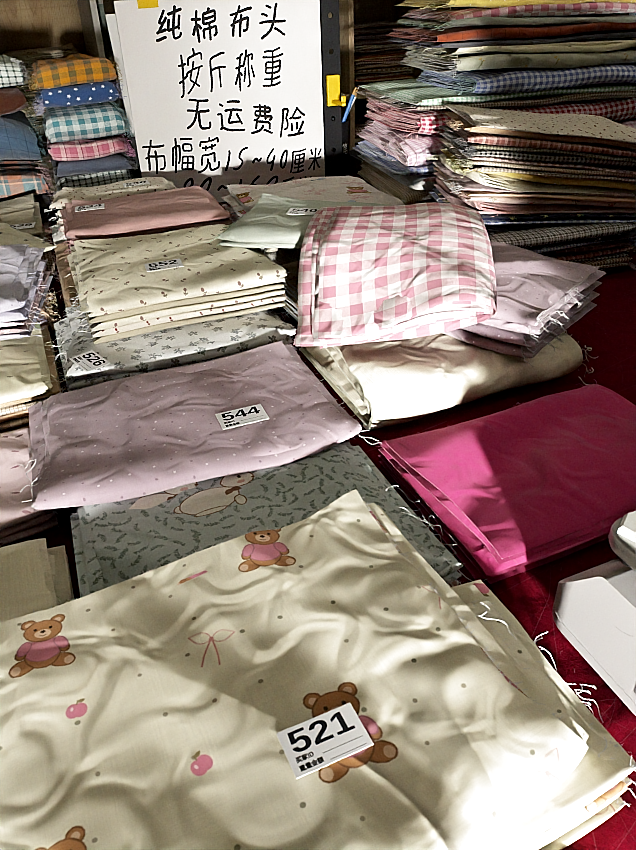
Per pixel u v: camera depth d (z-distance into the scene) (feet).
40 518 1.537
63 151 3.257
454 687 1.015
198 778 0.906
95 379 1.950
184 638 1.105
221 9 3.162
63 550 1.435
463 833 0.831
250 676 1.039
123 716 0.988
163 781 0.904
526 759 0.911
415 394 1.807
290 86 3.455
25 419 1.899
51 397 1.800
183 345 2.034
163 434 1.615
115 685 1.033
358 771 0.904
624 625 1.054
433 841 0.818
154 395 1.770
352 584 1.192
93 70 3.121
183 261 2.209
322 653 1.070
